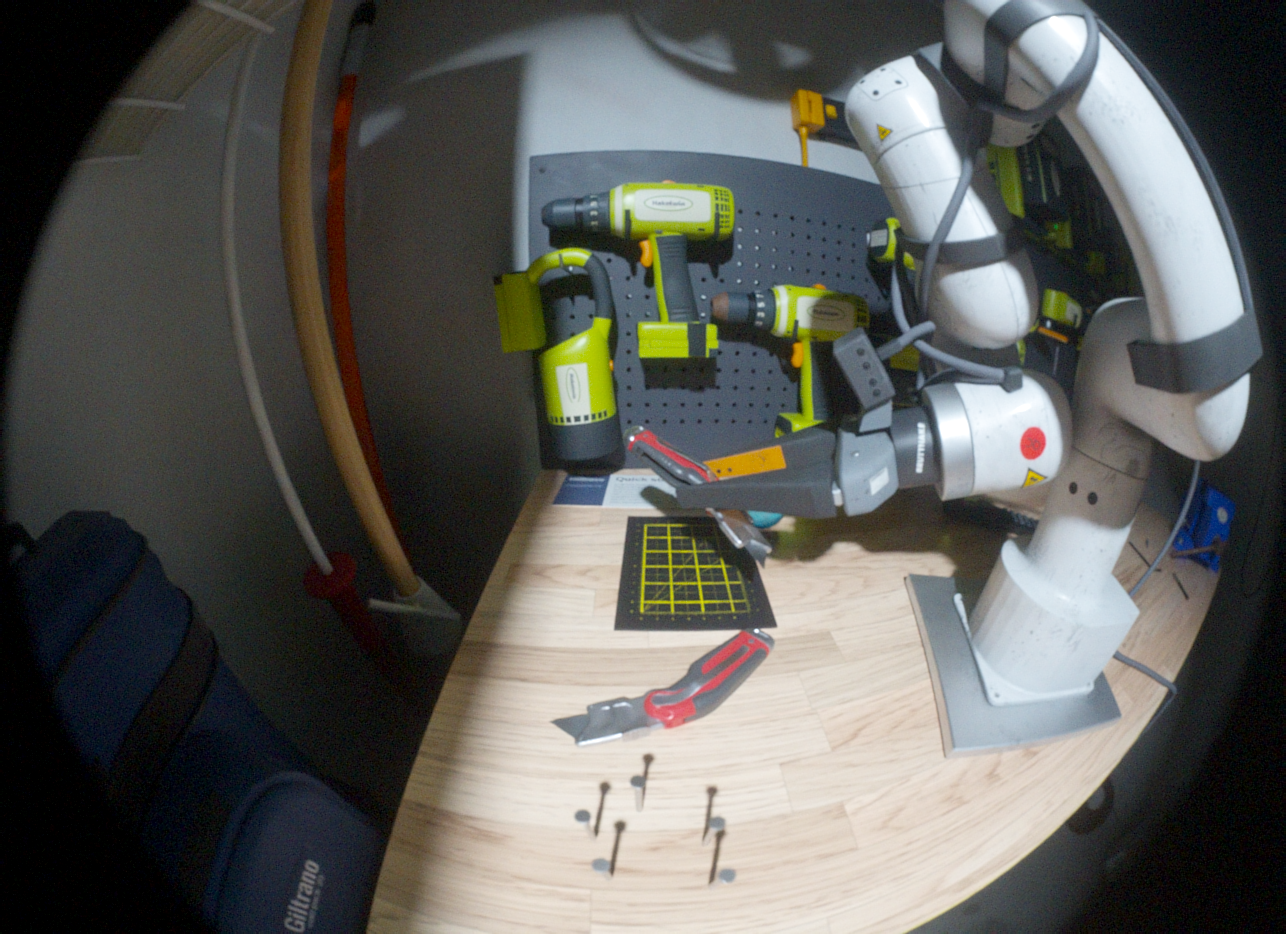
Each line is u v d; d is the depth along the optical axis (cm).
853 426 26.2
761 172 44.1
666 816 15.5
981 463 17.8
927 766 15.2
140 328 14.5
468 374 57.8
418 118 40.8
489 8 32.4
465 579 72.6
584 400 46.5
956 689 18.9
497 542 69.3
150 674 5.0
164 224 13.4
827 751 18.3
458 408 59.8
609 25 36.4
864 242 47.6
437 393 58.7
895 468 21.5
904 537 40.1
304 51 8.1
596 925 9.0
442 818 13.7
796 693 23.0
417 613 30.2
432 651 32.6
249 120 18.7
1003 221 13.2
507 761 18.3
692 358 54.1
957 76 9.6
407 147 42.8
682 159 43.5
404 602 30.5
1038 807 8.2
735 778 17.5
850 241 47.7
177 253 17.1
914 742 17.2
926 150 13.9
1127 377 9.2
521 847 13.0
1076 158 35.6
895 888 8.4
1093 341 12.7
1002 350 20.9
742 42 37.8
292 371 42.6
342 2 18.3
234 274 15.1
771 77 40.6
